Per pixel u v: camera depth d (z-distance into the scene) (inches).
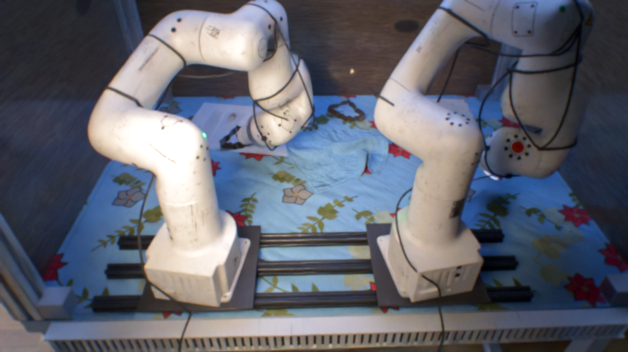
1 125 24.92
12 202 25.80
